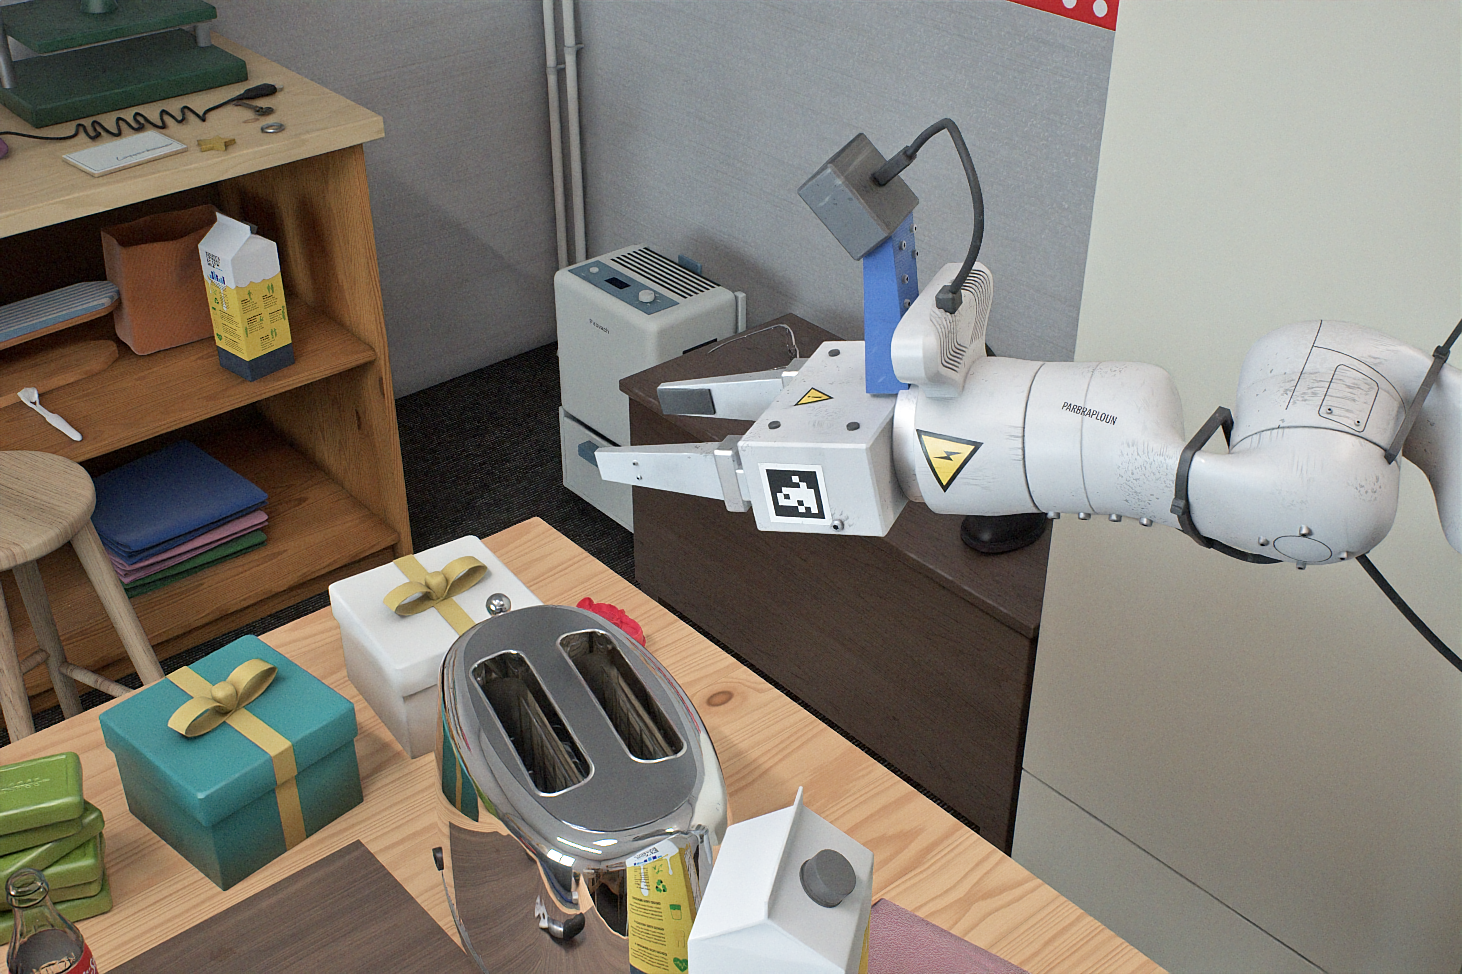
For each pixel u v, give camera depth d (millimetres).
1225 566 1809
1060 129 2519
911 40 2691
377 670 1358
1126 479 715
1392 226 1513
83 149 2477
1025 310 2708
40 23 2585
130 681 2798
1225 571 1811
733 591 2725
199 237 2774
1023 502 751
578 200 3545
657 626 1510
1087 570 1975
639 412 2753
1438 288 1500
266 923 1202
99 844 1209
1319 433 672
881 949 1175
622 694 1211
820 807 1309
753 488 782
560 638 1173
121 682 2795
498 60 3442
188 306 2814
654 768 1058
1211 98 1613
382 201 3397
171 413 2647
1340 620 1715
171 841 1264
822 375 817
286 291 3030
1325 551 682
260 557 2970
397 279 3501
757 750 1366
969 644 2302
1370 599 1677
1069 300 2627
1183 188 1675
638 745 1203
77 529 2147
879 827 1290
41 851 1161
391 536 3031
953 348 738
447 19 3322
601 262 3039
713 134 3174
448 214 3519
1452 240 1473
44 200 2309
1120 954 1182
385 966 1168
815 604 2557
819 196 725
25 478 2221
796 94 2951
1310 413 677
